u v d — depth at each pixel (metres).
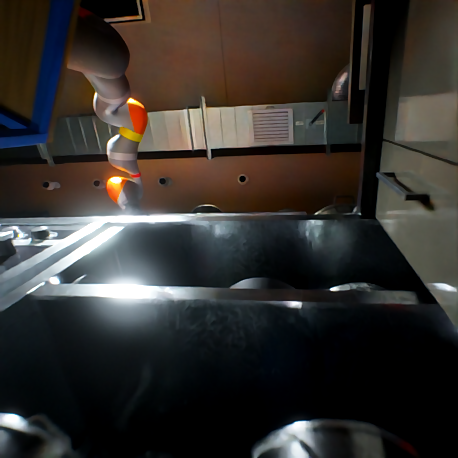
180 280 0.909
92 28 0.808
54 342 0.551
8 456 0.314
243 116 1.960
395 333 0.489
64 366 0.574
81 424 0.795
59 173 2.422
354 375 0.536
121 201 1.403
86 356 0.600
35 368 0.657
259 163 2.200
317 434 0.312
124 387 0.624
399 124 0.537
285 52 2.349
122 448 0.713
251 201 2.323
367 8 1.115
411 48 0.476
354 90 1.230
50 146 2.201
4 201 2.590
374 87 0.625
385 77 0.615
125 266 0.828
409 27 0.483
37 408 0.662
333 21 2.231
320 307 0.450
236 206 2.354
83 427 0.802
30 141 0.647
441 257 0.384
